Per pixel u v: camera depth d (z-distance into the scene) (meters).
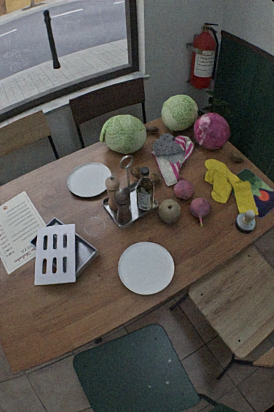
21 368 0.651
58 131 1.540
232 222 0.922
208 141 1.057
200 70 1.568
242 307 1.011
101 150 1.168
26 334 0.718
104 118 1.654
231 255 0.848
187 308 1.456
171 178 1.040
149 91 1.676
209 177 1.027
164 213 0.894
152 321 1.423
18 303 0.778
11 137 1.314
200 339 1.342
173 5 1.246
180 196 0.953
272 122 1.582
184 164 1.097
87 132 1.665
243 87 1.660
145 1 1.159
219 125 1.023
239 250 0.858
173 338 1.358
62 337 0.715
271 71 1.368
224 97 1.885
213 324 0.981
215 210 0.956
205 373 1.221
